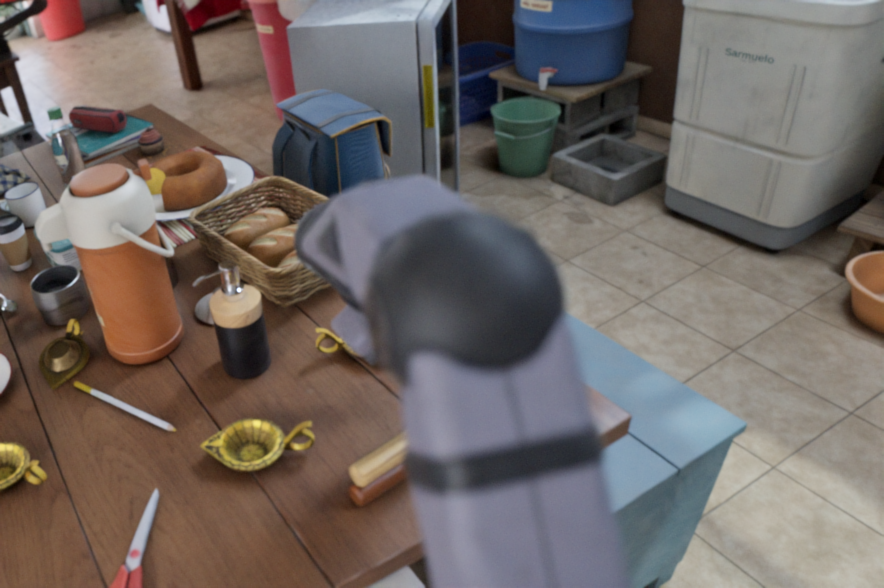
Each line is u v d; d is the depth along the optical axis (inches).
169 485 33.01
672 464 38.84
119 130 70.10
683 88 76.97
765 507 51.41
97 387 40.45
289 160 68.42
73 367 41.73
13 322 48.57
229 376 38.37
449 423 10.76
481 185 105.29
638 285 77.56
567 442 10.29
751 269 74.24
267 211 48.43
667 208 88.18
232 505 31.08
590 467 10.25
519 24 101.86
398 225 13.24
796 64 63.56
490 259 10.74
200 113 161.82
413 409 11.72
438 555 11.65
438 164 83.80
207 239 46.66
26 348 45.54
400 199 14.52
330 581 26.71
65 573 30.22
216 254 47.10
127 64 215.44
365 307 12.96
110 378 40.83
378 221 13.70
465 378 10.78
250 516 30.32
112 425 37.48
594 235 87.66
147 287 38.44
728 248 78.30
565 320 10.79
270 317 41.78
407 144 83.71
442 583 11.67
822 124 64.11
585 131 101.63
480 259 10.78
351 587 26.80
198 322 43.20
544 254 11.04
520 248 10.84
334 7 86.17
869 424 54.38
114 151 69.42
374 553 27.14
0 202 60.14
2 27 123.48
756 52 66.84
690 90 76.09
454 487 10.62
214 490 32.07
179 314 44.40
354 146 59.71
